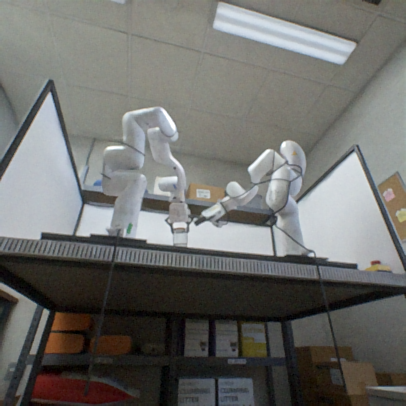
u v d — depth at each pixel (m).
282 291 1.173
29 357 1.515
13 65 2.291
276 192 1.098
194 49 2.167
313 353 2.013
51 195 1.348
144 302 1.428
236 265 0.842
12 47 2.157
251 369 2.177
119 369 1.961
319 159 2.982
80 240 0.804
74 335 1.640
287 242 1.044
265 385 2.139
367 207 1.317
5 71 2.344
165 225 2.074
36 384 1.485
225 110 2.698
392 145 2.057
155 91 2.511
